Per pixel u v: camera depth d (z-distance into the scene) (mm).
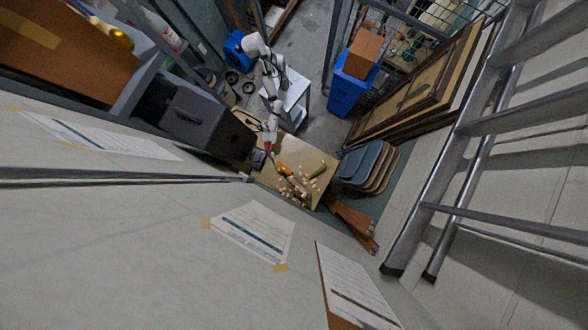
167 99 822
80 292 102
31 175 149
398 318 286
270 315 167
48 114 315
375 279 430
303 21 2066
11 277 91
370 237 779
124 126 543
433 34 856
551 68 390
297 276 264
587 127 283
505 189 367
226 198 436
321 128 1952
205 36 1548
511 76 427
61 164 204
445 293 377
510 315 263
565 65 363
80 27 375
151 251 162
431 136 764
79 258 120
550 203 284
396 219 710
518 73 425
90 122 403
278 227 437
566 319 212
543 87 388
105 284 114
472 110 426
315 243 462
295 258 321
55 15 335
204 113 587
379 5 862
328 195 1881
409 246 419
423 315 357
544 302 237
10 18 306
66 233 131
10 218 118
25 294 88
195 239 218
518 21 431
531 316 242
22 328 77
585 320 199
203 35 1391
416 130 862
